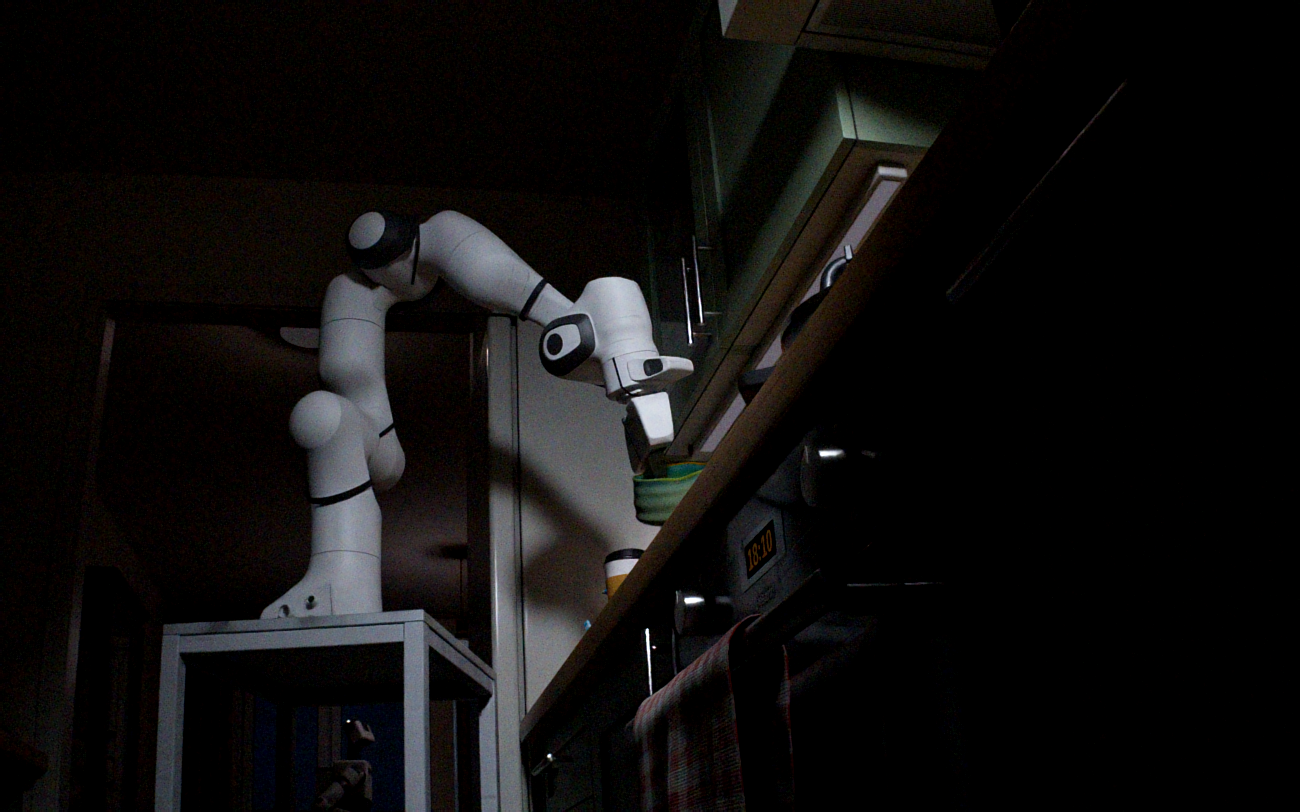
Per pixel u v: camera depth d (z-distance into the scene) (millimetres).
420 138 3161
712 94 2122
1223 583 429
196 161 3157
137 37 2675
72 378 2895
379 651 1648
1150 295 484
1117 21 453
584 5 2736
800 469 747
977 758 548
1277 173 394
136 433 4821
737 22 1469
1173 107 455
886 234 645
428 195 3362
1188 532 452
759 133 1844
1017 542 572
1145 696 473
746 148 1910
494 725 1842
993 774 541
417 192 3358
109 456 5032
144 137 3033
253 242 3175
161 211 3150
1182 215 453
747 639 715
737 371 2088
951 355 636
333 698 1883
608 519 2405
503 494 2377
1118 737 482
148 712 6679
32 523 2718
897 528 653
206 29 2682
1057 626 531
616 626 1339
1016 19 561
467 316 3227
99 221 3094
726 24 1478
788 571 825
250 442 4986
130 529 5949
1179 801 442
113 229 3094
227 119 3005
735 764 705
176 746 1461
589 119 3143
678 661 1112
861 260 679
